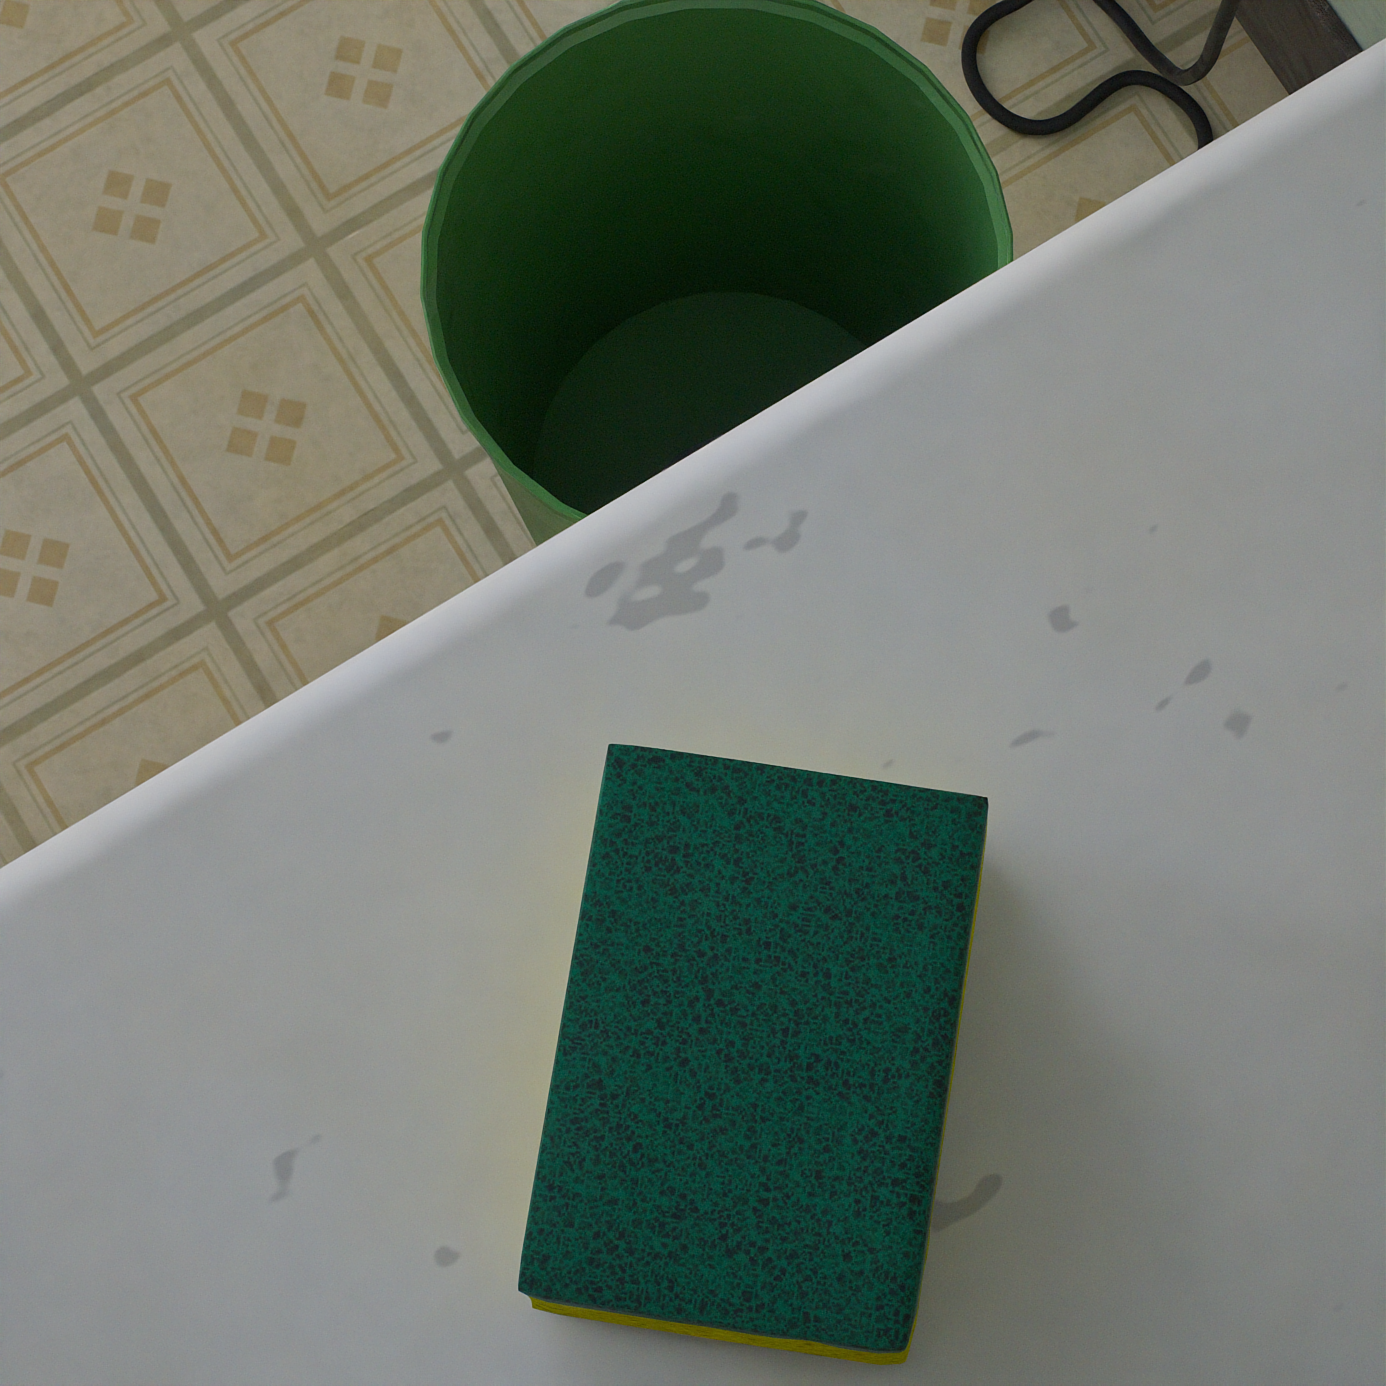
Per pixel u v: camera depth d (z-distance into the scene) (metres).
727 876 0.709
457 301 1.454
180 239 1.689
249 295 1.683
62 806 1.633
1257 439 0.759
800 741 0.747
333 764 0.748
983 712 0.747
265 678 1.644
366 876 0.743
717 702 0.749
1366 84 0.776
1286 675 0.748
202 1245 0.727
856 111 1.476
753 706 0.749
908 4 1.707
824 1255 0.691
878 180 1.515
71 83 1.707
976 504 0.757
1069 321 0.765
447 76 1.704
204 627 1.649
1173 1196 0.726
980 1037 0.733
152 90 1.705
